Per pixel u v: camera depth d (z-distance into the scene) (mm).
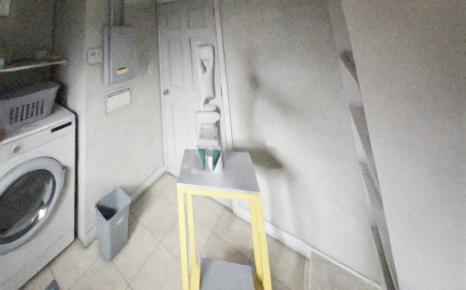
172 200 1670
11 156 1165
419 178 459
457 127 430
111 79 1610
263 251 800
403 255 461
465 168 417
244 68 1590
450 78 445
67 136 1441
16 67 1488
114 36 1697
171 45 2170
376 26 541
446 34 455
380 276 920
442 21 461
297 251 1209
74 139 1477
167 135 2078
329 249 1116
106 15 1794
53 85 1687
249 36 1589
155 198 1701
